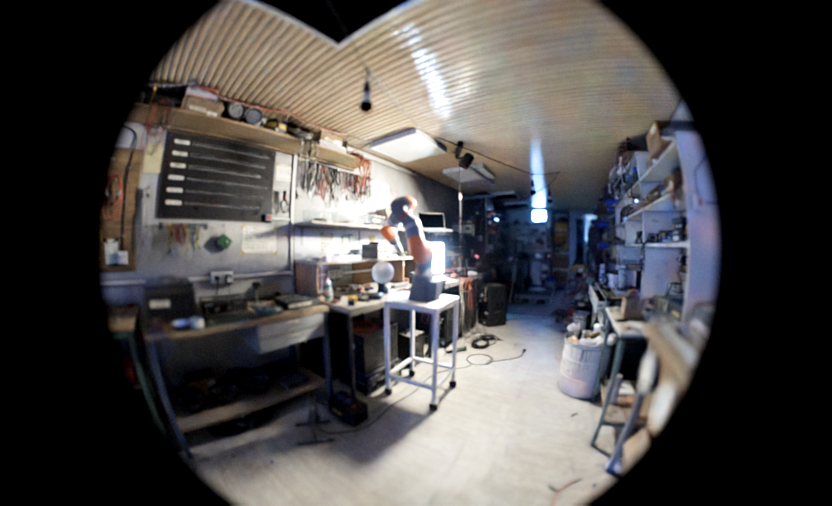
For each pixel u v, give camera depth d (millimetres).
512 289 5122
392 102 1739
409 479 994
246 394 1355
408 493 894
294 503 735
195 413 993
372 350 1996
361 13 816
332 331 2111
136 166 975
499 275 7428
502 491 849
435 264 3065
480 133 2247
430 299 1813
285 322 1425
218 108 1248
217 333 1505
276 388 1507
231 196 1604
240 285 1687
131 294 987
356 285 2573
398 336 2445
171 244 1251
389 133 2298
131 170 947
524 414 1495
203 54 862
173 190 1233
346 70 1315
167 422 958
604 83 1160
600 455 898
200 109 1140
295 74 1287
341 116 1924
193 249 1387
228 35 799
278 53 1057
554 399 1612
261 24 803
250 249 1759
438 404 1730
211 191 1472
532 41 977
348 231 2604
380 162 2972
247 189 1709
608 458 847
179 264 1299
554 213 6886
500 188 4528
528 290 5580
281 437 1220
